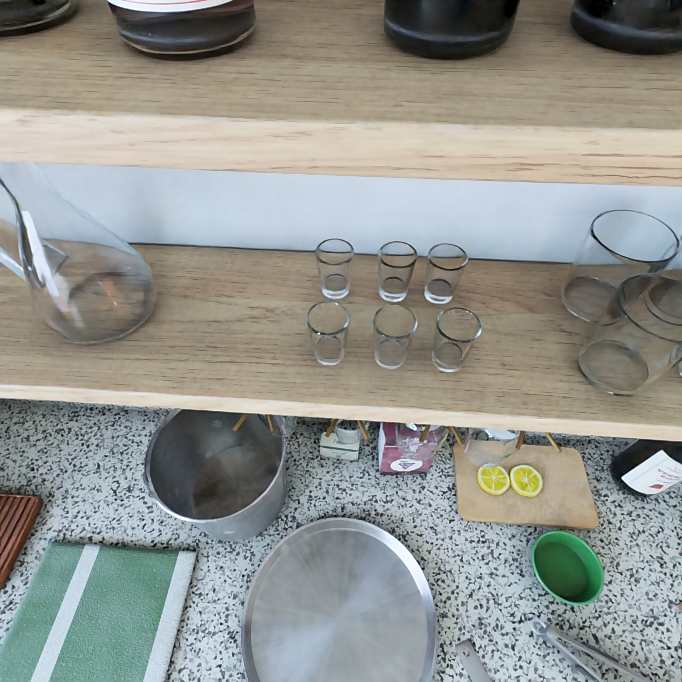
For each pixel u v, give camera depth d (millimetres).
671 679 645
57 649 660
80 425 890
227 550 748
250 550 748
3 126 214
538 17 277
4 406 918
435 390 427
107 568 724
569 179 214
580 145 201
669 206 467
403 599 702
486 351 455
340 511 786
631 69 231
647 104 208
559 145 201
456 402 419
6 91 219
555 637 649
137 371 442
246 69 234
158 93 218
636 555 742
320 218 511
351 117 203
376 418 432
